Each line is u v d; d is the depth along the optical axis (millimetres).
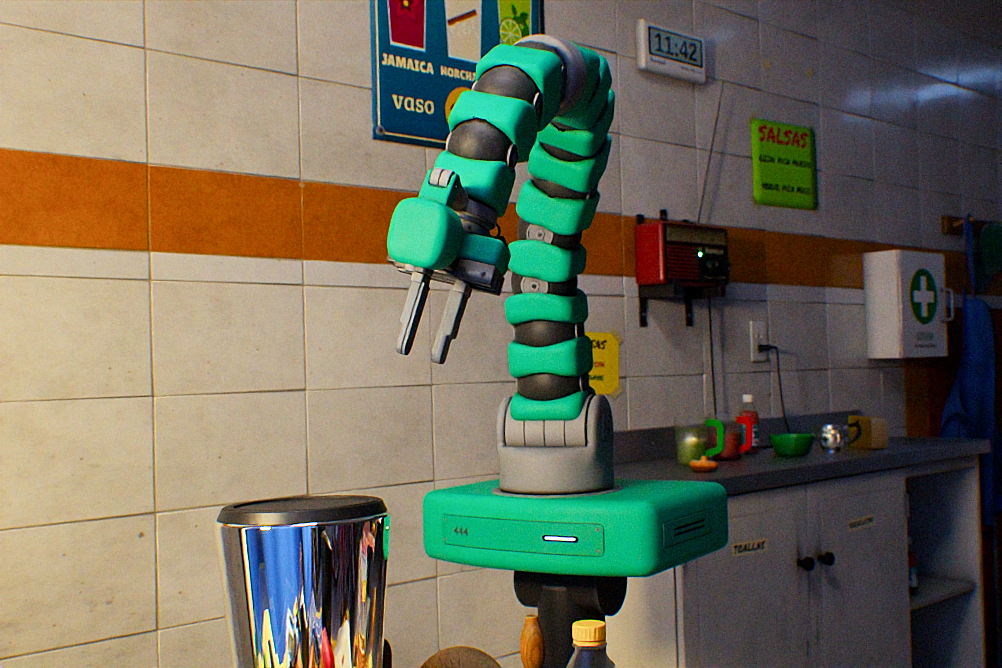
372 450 2231
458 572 2374
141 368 1911
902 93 3746
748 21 3158
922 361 3780
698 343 2955
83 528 1835
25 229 1787
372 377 2238
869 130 3591
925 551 3283
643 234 2739
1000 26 4302
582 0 2692
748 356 3105
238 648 1002
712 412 2986
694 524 1514
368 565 1012
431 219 1002
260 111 2084
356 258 2221
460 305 1093
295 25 2142
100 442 1858
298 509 989
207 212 2004
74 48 1850
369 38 2260
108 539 1862
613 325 2730
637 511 1418
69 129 1841
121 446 1882
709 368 2984
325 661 986
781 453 2768
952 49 4006
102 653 1849
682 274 2741
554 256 1497
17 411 1770
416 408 2310
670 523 1452
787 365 3232
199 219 1993
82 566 1831
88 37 1868
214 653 1985
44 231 1807
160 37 1954
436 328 2354
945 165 3939
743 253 3104
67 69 1841
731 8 3103
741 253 3098
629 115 2796
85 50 1863
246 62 2068
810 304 3325
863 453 2806
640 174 2817
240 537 987
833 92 3451
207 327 1997
